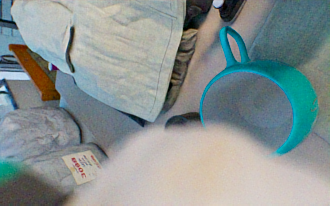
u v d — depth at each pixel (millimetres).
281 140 204
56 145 675
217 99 252
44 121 710
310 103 168
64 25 358
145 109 347
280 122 244
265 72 168
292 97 156
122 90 324
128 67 304
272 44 256
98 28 273
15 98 1167
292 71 181
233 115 270
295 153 250
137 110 352
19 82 1361
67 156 560
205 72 330
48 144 654
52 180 484
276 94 251
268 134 237
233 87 259
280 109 248
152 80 316
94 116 622
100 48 286
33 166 501
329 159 227
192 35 324
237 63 201
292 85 161
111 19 269
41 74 1071
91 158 589
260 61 193
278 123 246
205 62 329
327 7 216
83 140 763
